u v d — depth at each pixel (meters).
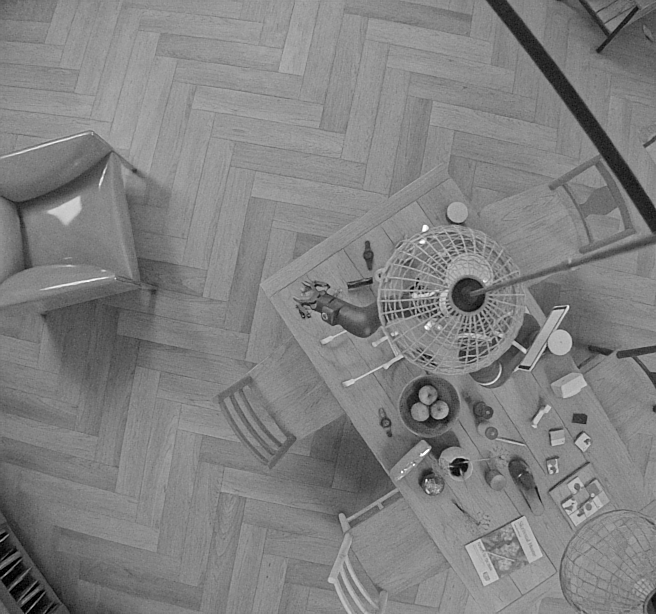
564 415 2.792
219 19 3.656
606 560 3.495
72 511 3.575
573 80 3.597
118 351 3.600
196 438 3.574
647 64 3.591
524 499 2.783
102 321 3.608
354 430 3.557
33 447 3.593
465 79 3.611
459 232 1.812
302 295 2.833
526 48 0.803
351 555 3.532
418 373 2.814
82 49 3.670
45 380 3.604
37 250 3.138
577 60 3.601
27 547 3.573
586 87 3.594
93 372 3.600
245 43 3.647
